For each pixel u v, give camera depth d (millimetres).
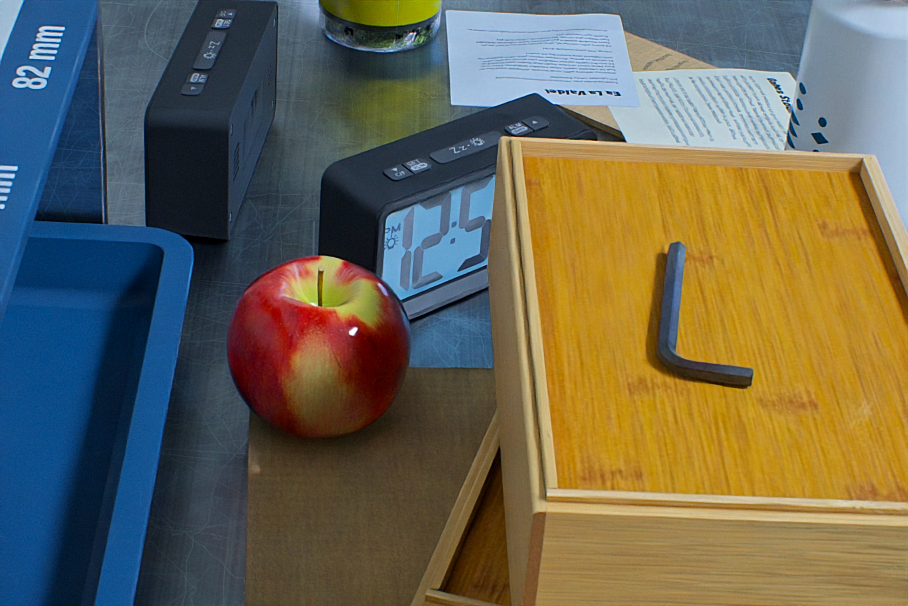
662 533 598
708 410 648
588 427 636
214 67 958
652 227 742
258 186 1003
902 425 649
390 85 1105
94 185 892
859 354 681
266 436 826
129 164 1013
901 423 649
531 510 597
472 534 691
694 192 766
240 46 977
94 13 835
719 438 636
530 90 1102
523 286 695
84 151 883
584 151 780
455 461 821
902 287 719
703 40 1181
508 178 757
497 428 736
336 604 744
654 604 614
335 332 788
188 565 762
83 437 817
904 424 649
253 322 797
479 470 711
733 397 655
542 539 598
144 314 893
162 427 776
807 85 885
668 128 1075
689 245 733
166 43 1129
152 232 894
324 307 794
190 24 998
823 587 612
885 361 679
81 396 840
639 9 1211
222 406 848
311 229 972
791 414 649
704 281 713
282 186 1005
